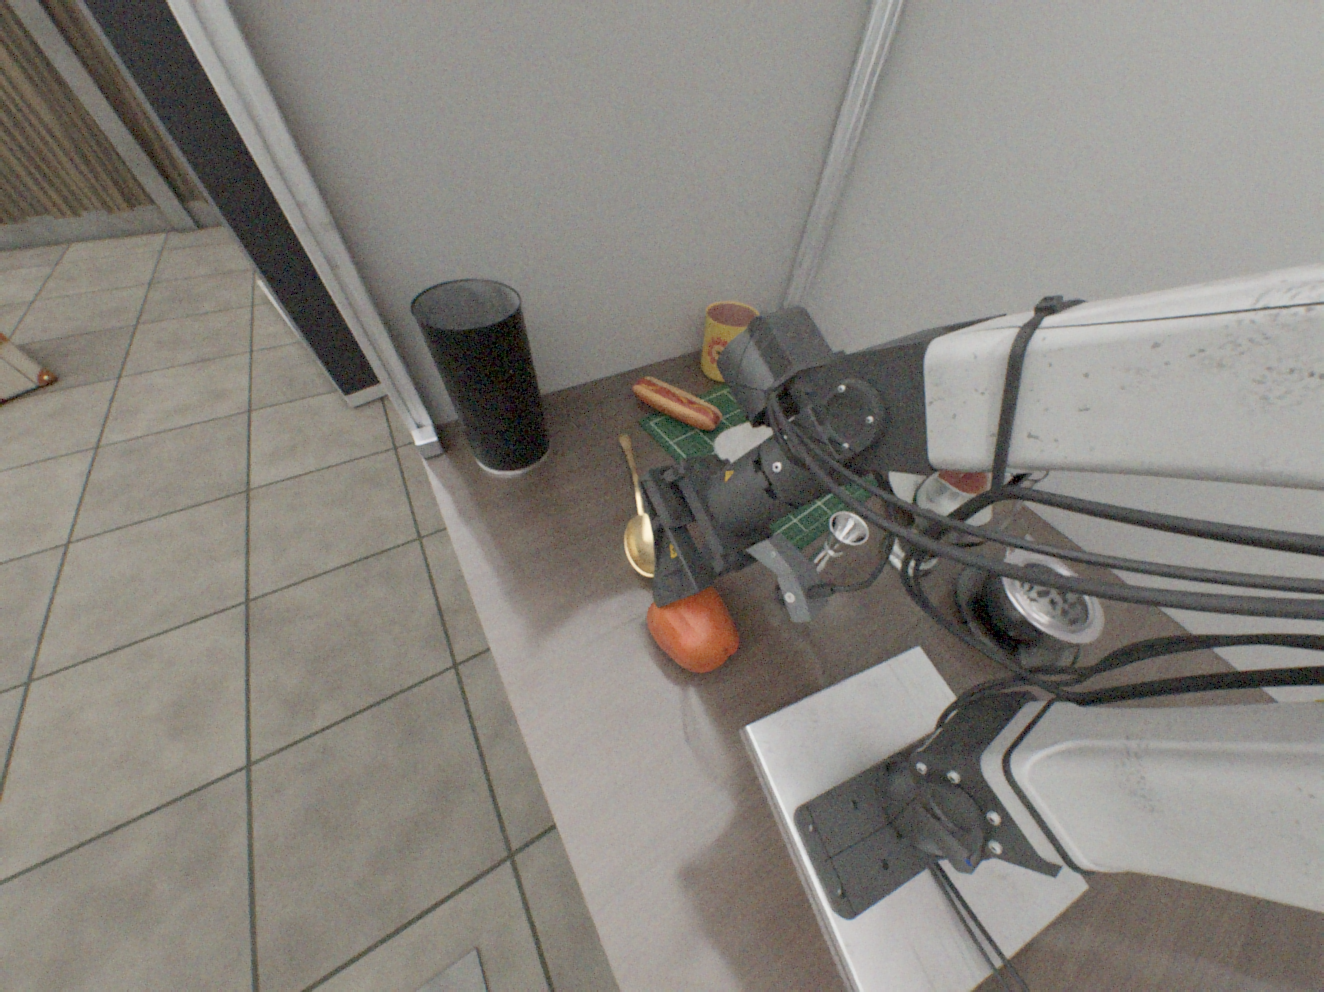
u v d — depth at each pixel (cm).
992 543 52.0
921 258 56.1
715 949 27.2
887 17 46.3
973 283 52.1
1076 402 12.7
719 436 58.9
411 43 31.0
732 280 66.1
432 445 50.9
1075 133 39.4
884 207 57.6
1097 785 16.4
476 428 45.4
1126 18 34.0
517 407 44.6
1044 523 55.1
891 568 48.2
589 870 29.2
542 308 52.2
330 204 35.0
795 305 74.6
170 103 88.0
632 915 27.9
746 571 46.1
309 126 31.2
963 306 54.1
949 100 46.7
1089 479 49.5
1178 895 30.9
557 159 41.7
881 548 49.9
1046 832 18.2
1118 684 41.6
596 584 43.3
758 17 42.1
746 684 38.4
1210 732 14.1
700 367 70.2
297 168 30.6
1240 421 10.0
